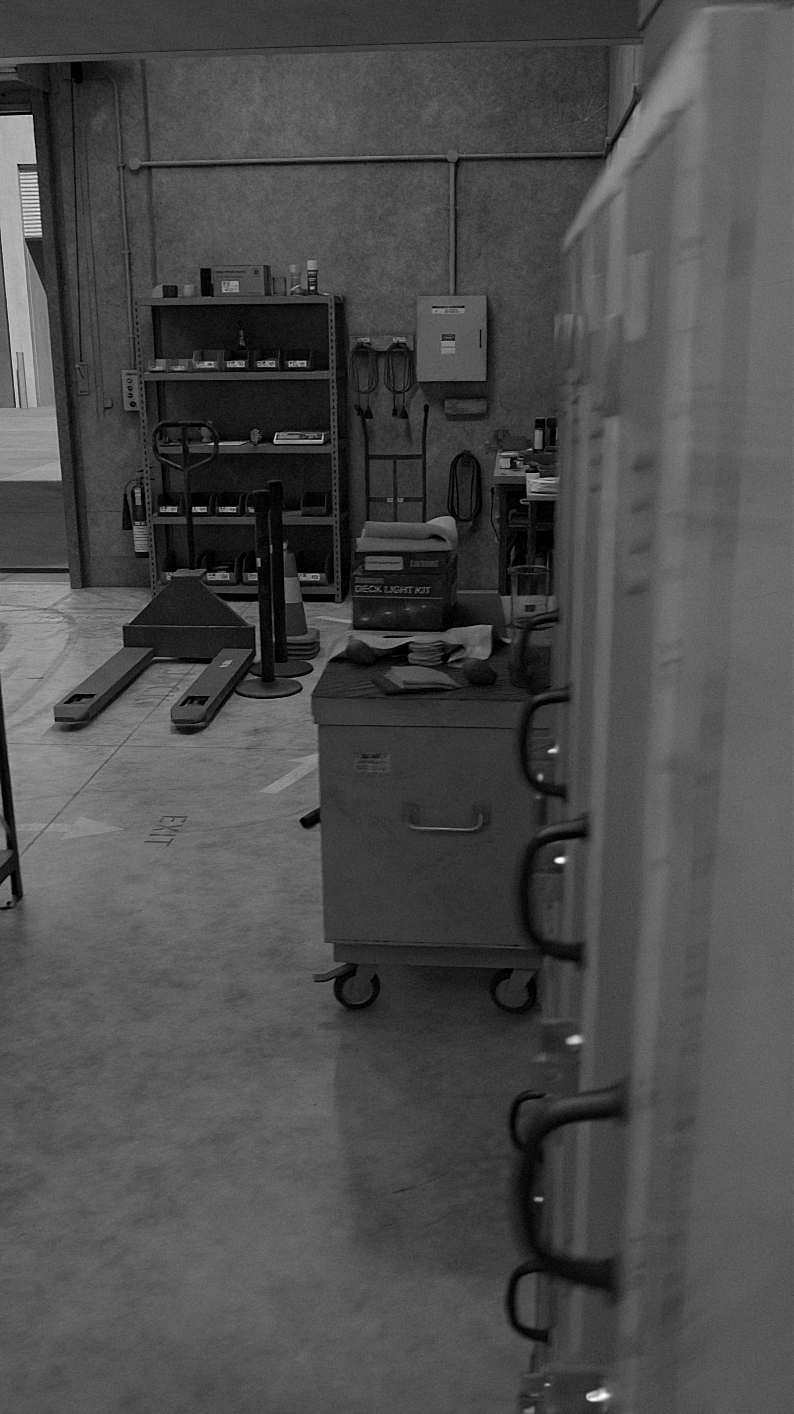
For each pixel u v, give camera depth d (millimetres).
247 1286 2387
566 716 1194
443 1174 2696
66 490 8367
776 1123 463
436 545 3499
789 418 391
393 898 3106
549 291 7806
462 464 8155
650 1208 478
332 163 7701
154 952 3654
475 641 3324
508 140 7577
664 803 431
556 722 1461
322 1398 2134
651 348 482
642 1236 482
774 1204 473
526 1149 539
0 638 7256
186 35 3532
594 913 754
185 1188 2660
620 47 6600
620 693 599
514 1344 2244
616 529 620
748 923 441
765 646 412
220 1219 2567
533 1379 1320
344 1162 2738
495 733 2961
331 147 7675
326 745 3007
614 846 618
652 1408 505
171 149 7758
